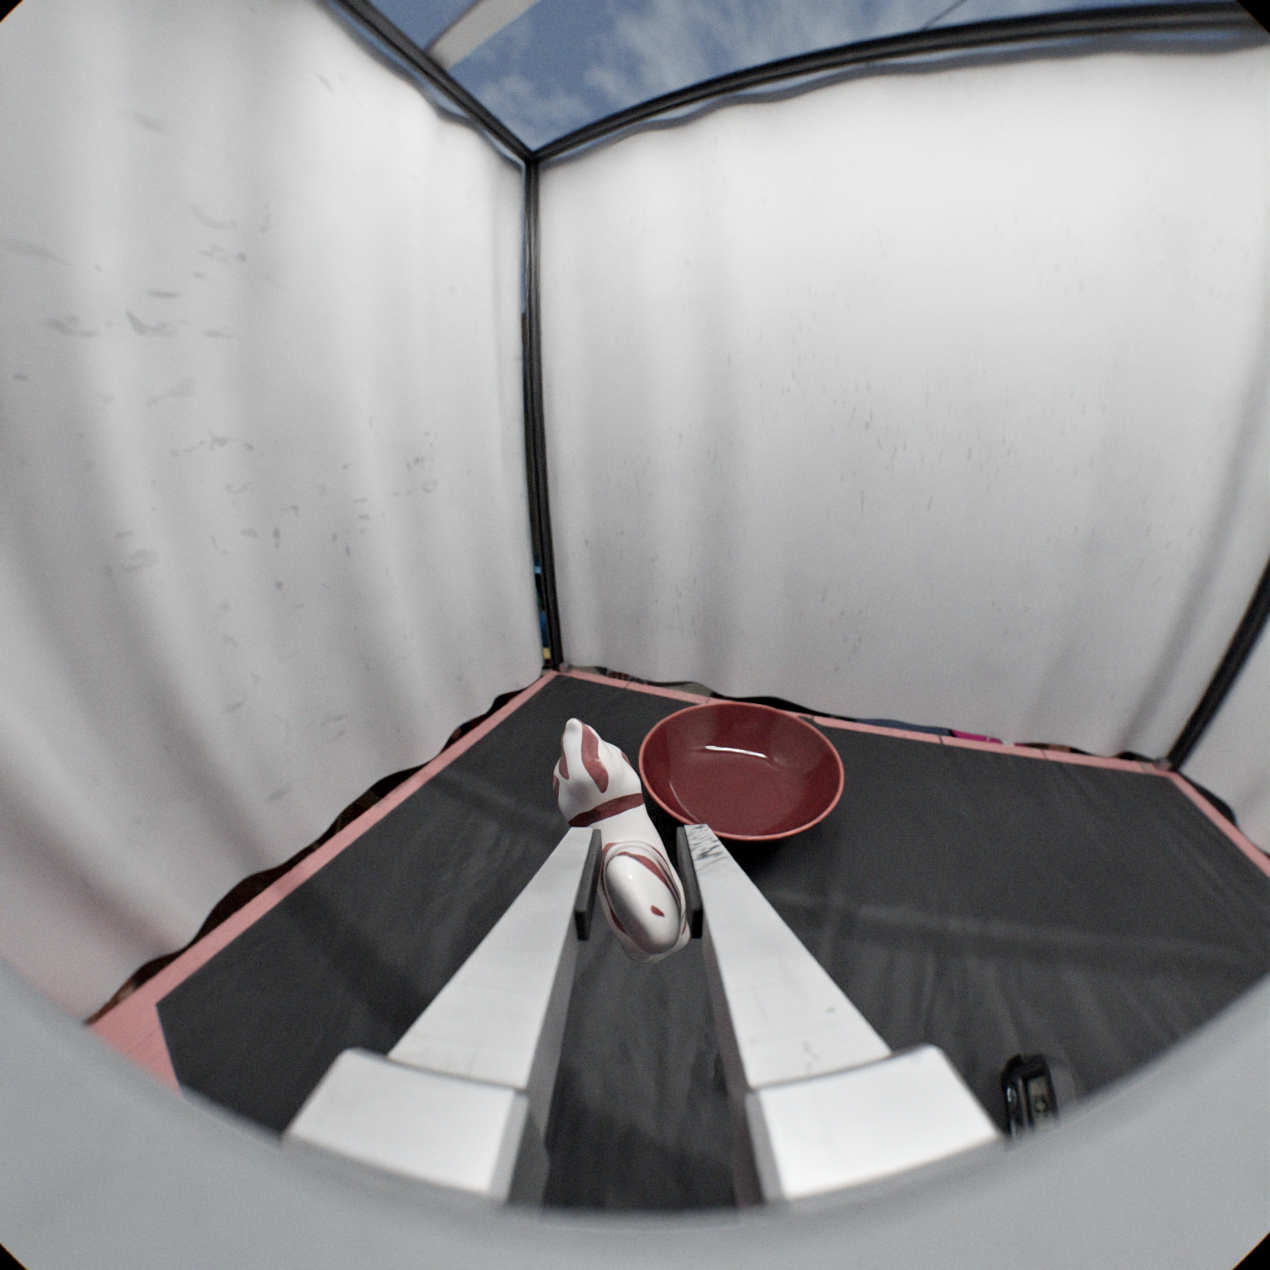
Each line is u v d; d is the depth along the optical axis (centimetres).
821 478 48.7
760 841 31.0
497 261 45.9
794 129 28.6
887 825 36.7
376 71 18.8
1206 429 19.8
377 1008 20.2
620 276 47.3
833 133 26.7
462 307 43.1
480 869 34.9
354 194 24.1
